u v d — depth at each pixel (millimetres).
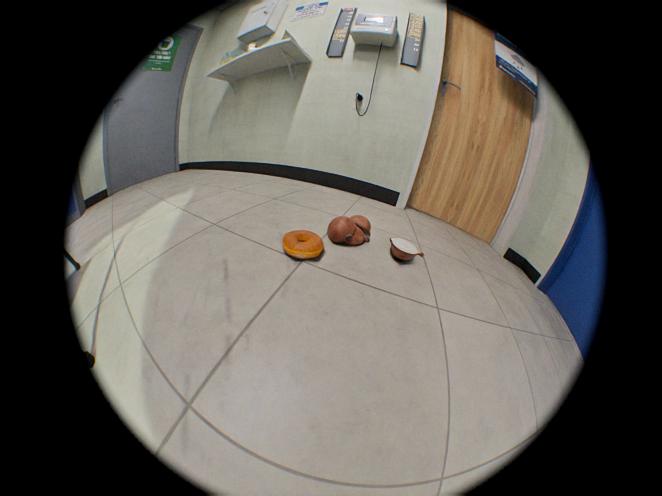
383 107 651
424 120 617
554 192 347
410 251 361
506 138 494
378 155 821
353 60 502
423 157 849
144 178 765
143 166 689
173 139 909
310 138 874
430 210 1013
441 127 692
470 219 919
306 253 298
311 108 757
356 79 584
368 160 855
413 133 683
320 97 703
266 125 882
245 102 792
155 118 519
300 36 403
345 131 796
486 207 822
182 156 1159
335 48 449
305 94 706
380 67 496
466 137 652
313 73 604
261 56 416
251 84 692
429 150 809
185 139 1071
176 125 832
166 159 956
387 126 710
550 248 433
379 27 239
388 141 758
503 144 532
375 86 585
